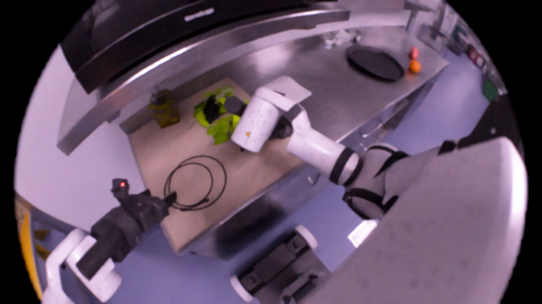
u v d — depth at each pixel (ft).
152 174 1.951
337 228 4.630
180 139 2.125
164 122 2.131
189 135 2.142
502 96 0.246
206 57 0.838
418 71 2.727
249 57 2.538
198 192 1.858
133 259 4.322
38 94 0.728
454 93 7.303
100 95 0.642
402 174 0.840
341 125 2.166
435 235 0.180
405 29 4.083
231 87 2.296
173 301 3.948
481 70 11.779
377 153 1.063
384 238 0.236
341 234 4.568
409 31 6.490
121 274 4.134
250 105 1.160
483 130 0.356
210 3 0.632
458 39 9.358
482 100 7.718
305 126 1.115
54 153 1.451
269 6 0.808
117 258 0.881
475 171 0.192
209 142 2.091
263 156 2.002
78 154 1.812
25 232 1.913
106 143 2.087
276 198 2.526
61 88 1.047
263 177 1.908
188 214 1.770
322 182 3.677
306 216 4.770
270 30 0.906
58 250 0.537
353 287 0.202
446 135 5.893
